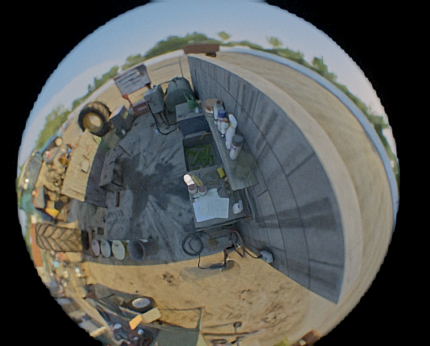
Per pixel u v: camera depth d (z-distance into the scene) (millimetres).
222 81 696
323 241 207
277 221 534
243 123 671
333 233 169
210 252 1681
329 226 191
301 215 335
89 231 1678
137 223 1938
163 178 2255
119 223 1950
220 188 1179
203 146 1683
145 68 1959
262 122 460
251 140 644
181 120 1739
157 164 2403
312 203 272
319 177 229
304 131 254
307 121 275
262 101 385
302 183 314
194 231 1834
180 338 416
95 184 1813
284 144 364
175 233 1838
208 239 1647
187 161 1602
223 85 717
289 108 304
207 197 1157
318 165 224
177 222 1910
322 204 226
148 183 2244
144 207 2053
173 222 1914
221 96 880
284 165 402
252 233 1029
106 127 3073
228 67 571
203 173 1263
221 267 867
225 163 766
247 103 516
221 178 1224
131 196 2167
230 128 634
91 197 1627
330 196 191
